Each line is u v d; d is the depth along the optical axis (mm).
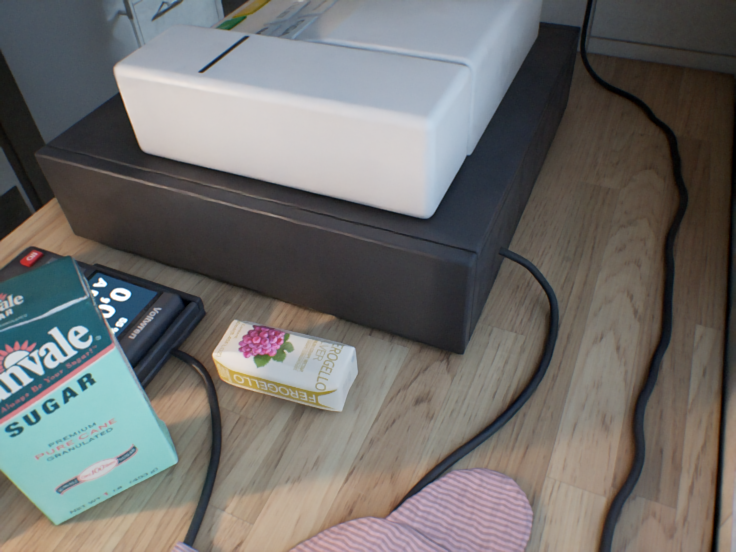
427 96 412
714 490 401
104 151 542
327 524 400
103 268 552
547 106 574
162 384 488
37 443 352
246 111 446
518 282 546
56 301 313
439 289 442
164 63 471
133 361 470
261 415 463
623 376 469
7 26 1889
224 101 449
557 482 412
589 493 405
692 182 634
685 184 633
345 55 463
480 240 431
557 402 456
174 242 547
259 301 547
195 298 519
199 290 561
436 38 475
